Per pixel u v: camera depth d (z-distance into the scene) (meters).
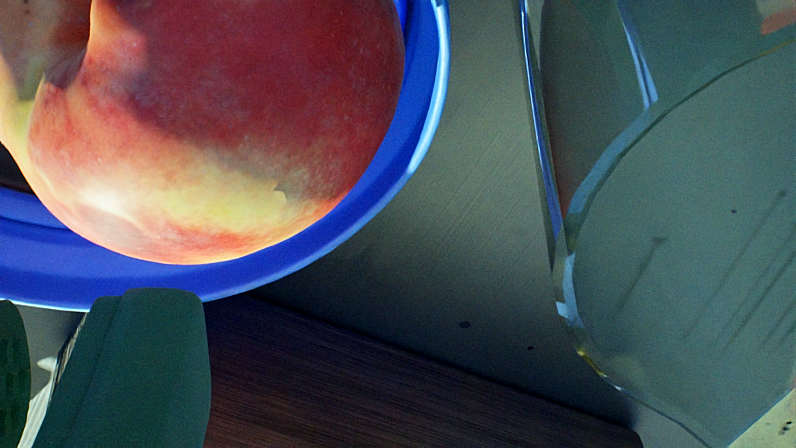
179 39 0.217
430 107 0.303
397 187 0.315
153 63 0.218
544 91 0.339
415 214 0.371
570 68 0.333
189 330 0.130
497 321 0.408
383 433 0.384
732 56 0.331
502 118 0.345
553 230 0.378
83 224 0.239
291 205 0.239
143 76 0.219
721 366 0.428
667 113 0.345
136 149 0.223
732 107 0.344
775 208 0.373
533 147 0.353
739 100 0.343
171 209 0.230
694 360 0.426
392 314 0.404
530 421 0.423
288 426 0.366
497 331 0.412
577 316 0.407
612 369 0.428
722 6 0.320
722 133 0.351
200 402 0.132
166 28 0.216
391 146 0.324
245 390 0.366
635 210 0.372
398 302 0.400
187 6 0.216
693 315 0.408
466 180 0.362
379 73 0.240
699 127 0.349
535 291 0.398
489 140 0.351
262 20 0.219
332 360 0.392
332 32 0.227
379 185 0.325
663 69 0.334
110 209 0.232
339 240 0.329
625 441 0.443
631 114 0.345
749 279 0.396
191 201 0.228
